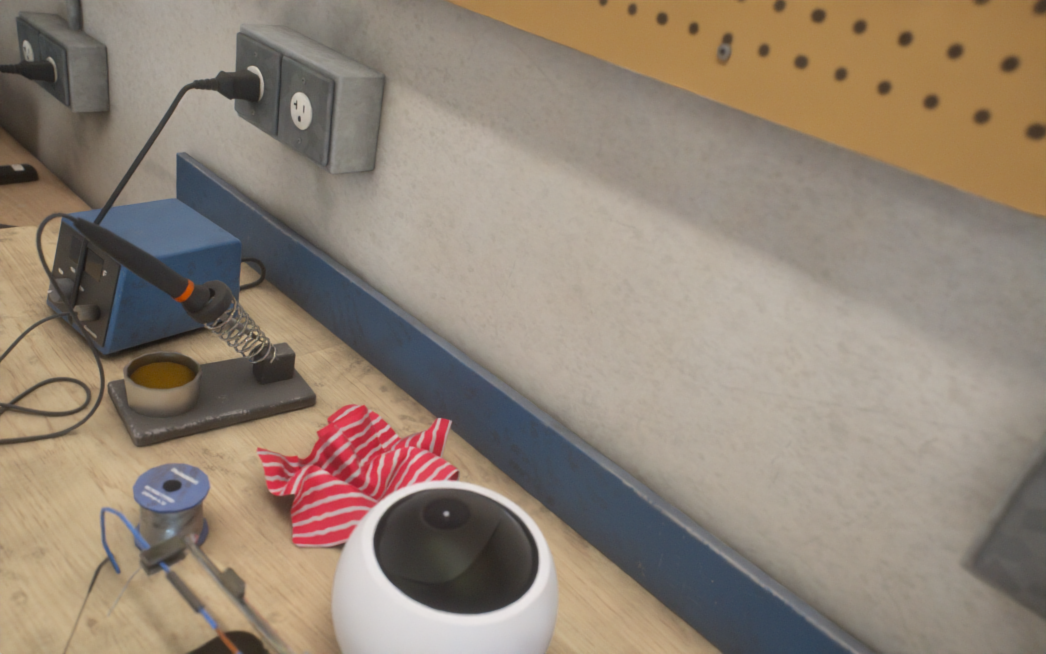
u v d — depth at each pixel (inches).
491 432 30.17
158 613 22.15
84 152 54.28
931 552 20.55
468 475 29.68
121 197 51.69
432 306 32.33
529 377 29.31
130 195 50.64
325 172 35.44
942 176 17.10
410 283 33.00
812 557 22.91
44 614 21.51
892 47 17.23
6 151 59.92
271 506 26.41
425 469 26.71
